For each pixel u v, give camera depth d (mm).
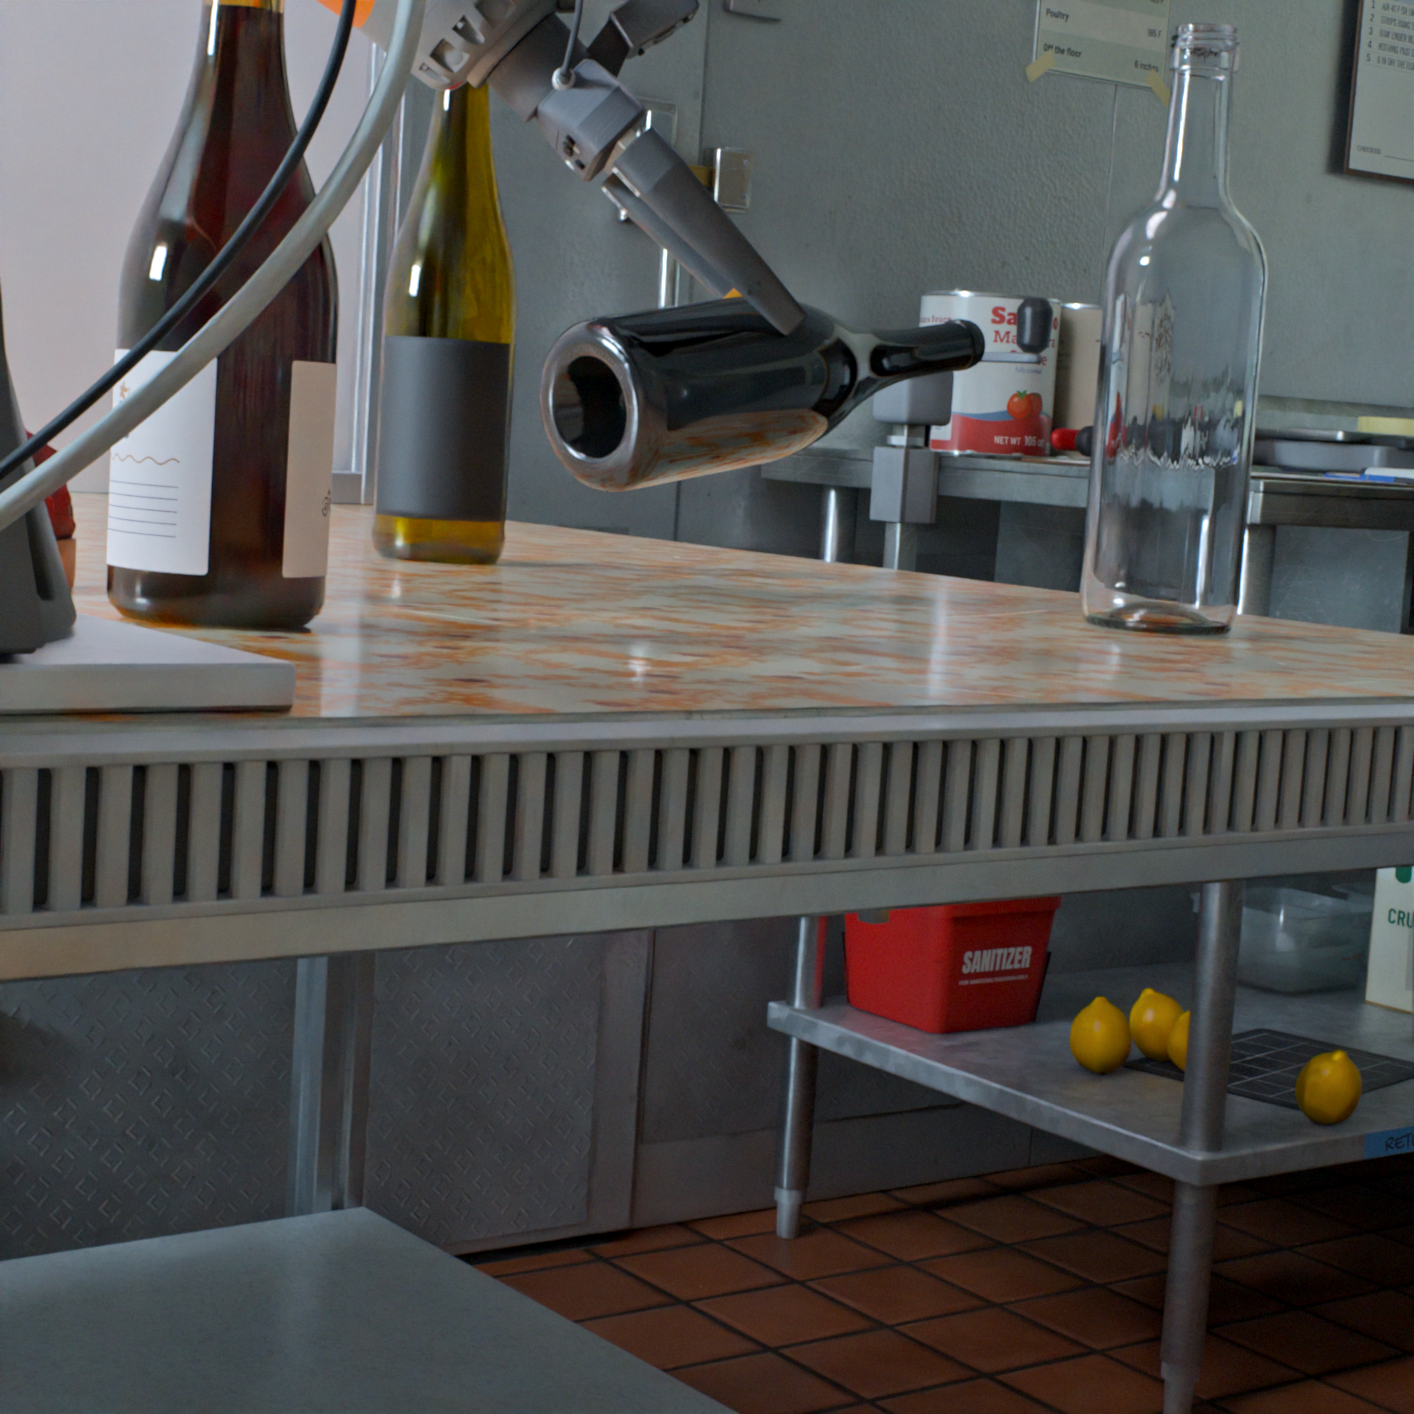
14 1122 2475
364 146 613
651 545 1799
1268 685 1010
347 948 741
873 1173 3166
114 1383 1790
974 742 831
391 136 2141
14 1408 1735
